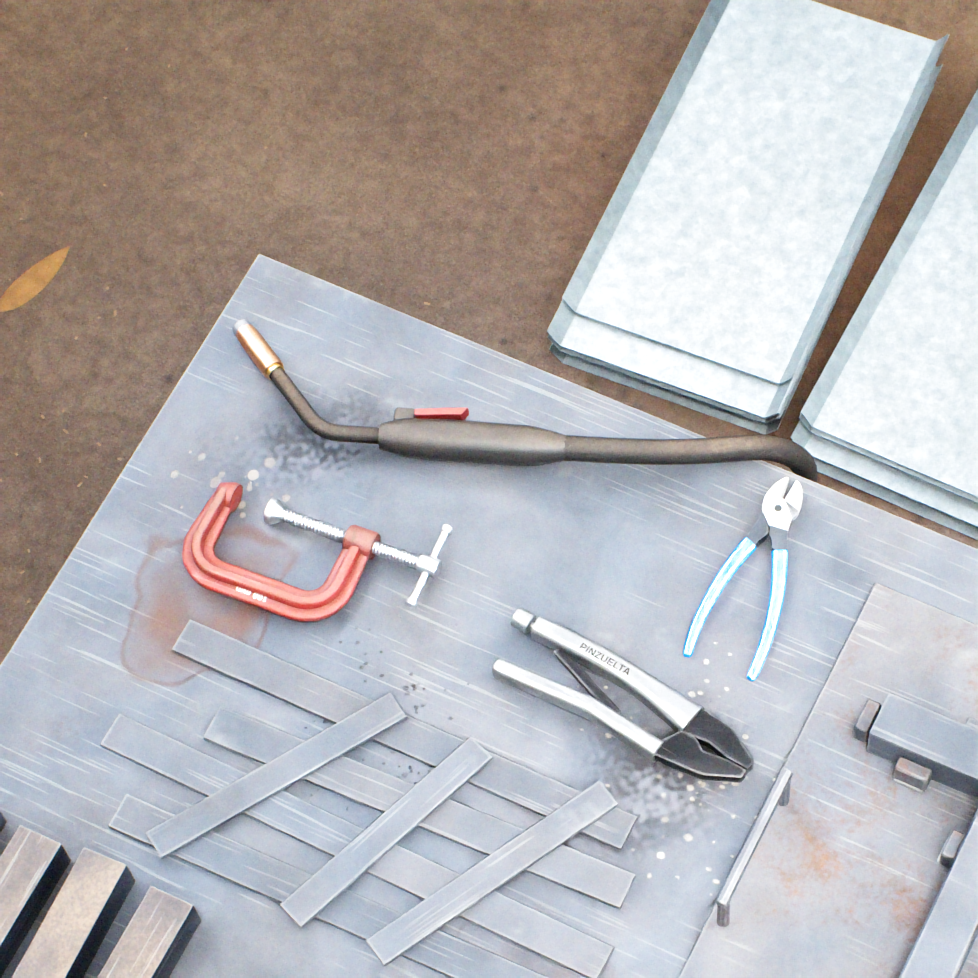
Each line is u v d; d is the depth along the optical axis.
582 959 2.127
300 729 2.213
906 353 3.240
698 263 3.287
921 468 3.179
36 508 3.225
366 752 2.204
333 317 2.366
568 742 2.205
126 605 2.259
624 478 2.299
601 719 2.192
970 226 3.309
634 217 3.314
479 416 2.325
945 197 3.326
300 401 2.310
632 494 2.293
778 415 3.200
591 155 3.410
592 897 2.149
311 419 2.302
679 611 2.249
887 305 3.267
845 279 3.307
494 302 3.328
